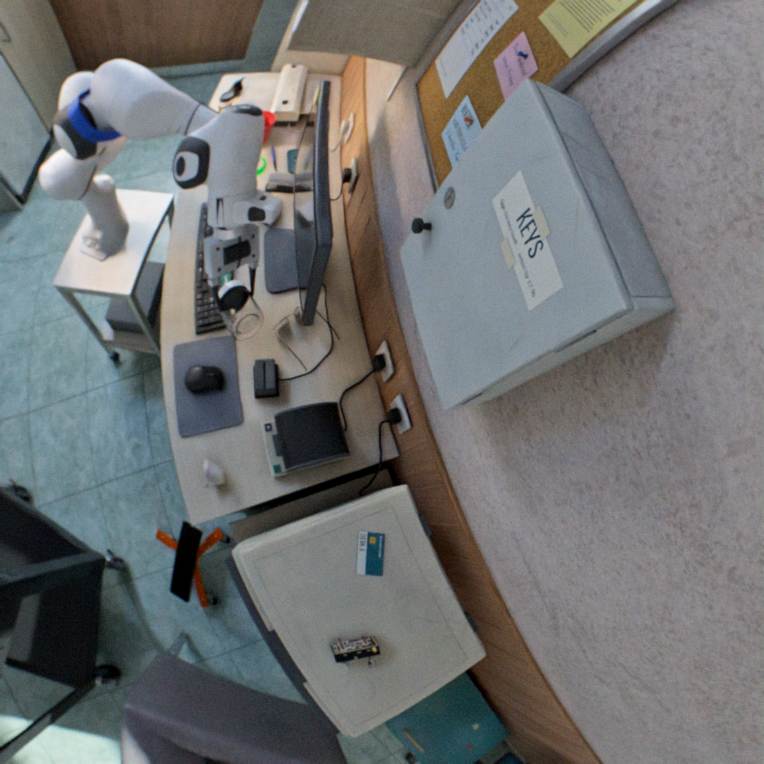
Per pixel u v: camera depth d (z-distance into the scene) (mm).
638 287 282
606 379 400
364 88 741
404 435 825
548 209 285
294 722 497
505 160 305
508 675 848
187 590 520
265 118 612
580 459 453
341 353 819
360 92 748
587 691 606
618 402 396
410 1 357
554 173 273
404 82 579
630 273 280
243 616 770
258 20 514
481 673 1029
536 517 546
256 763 229
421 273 447
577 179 268
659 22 250
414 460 817
